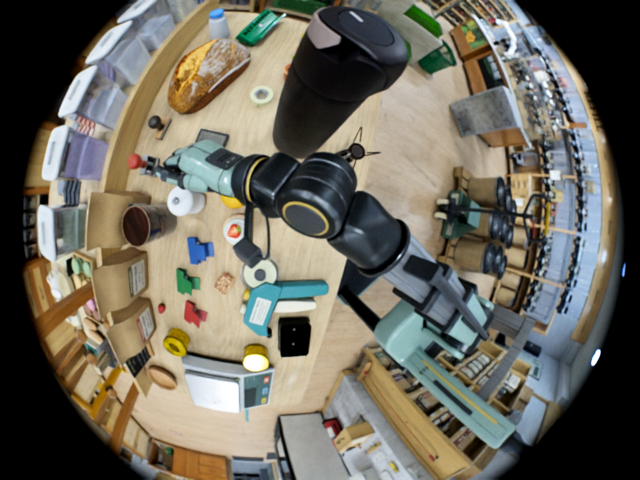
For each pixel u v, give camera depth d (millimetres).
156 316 350
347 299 1108
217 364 388
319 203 147
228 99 333
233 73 294
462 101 1432
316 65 117
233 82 325
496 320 428
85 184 199
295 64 134
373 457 741
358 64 103
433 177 1662
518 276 2169
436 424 678
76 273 240
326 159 170
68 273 214
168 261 351
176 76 216
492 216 1307
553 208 1384
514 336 349
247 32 260
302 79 143
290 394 523
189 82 231
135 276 270
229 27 264
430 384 356
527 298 1844
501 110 1033
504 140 1609
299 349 477
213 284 396
